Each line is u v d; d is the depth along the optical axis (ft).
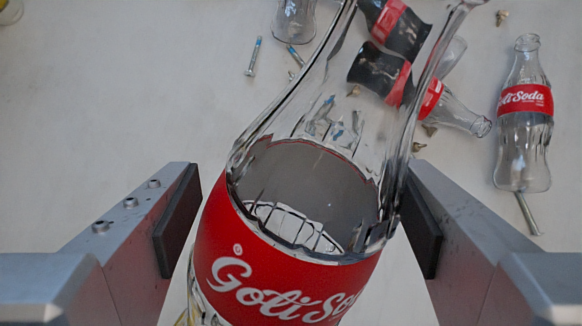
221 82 1.423
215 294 0.305
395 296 1.288
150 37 1.458
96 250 0.198
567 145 1.358
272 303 0.278
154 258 0.250
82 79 1.436
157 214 0.257
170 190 0.283
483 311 0.182
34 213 1.358
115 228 0.220
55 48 1.458
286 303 0.276
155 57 1.444
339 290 0.279
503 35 1.429
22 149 1.397
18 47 1.462
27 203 1.364
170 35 1.457
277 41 1.444
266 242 0.259
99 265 0.175
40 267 0.165
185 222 0.299
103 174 1.376
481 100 1.391
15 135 1.406
